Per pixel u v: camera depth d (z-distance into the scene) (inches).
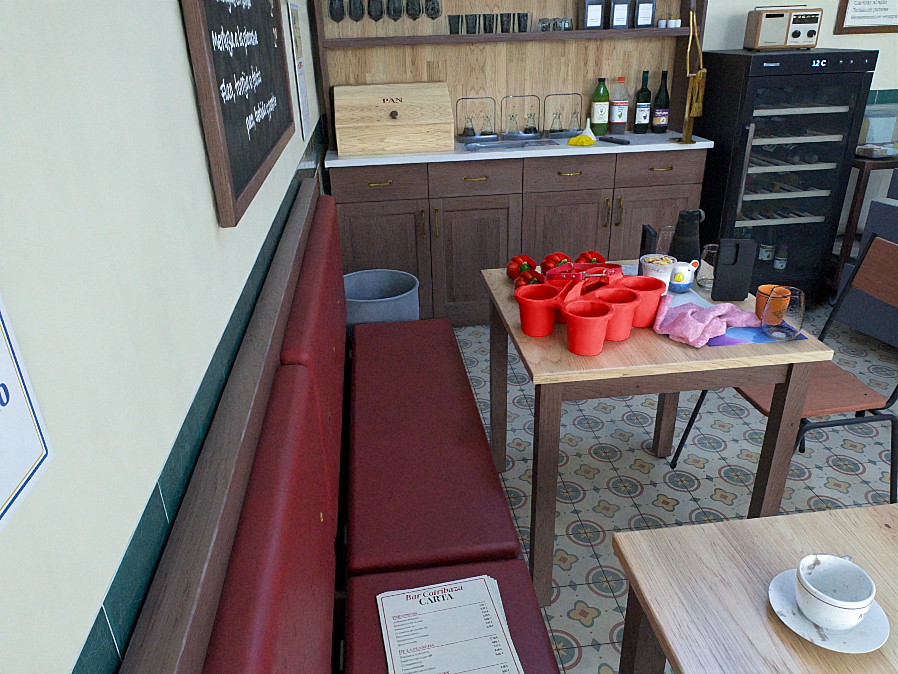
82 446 19.08
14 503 14.39
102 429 20.49
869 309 117.23
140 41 26.76
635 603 38.82
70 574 17.83
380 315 94.30
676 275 70.35
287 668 25.58
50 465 17.21
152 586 22.60
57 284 18.32
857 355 120.52
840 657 30.99
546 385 58.49
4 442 14.19
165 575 23.04
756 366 60.94
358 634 45.08
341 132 118.87
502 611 46.34
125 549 21.45
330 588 43.21
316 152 111.42
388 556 51.77
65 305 18.69
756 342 60.99
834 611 30.87
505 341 82.80
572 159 122.79
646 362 58.18
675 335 61.63
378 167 119.33
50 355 17.64
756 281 131.16
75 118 20.24
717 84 124.22
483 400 109.88
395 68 128.47
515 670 41.95
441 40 118.54
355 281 104.42
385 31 125.53
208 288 34.51
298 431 35.33
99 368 20.61
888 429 98.90
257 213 50.80
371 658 43.34
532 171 122.87
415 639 44.28
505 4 125.96
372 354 83.67
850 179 149.90
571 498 86.66
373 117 119.24
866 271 78.87
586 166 123.65
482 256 128.82
